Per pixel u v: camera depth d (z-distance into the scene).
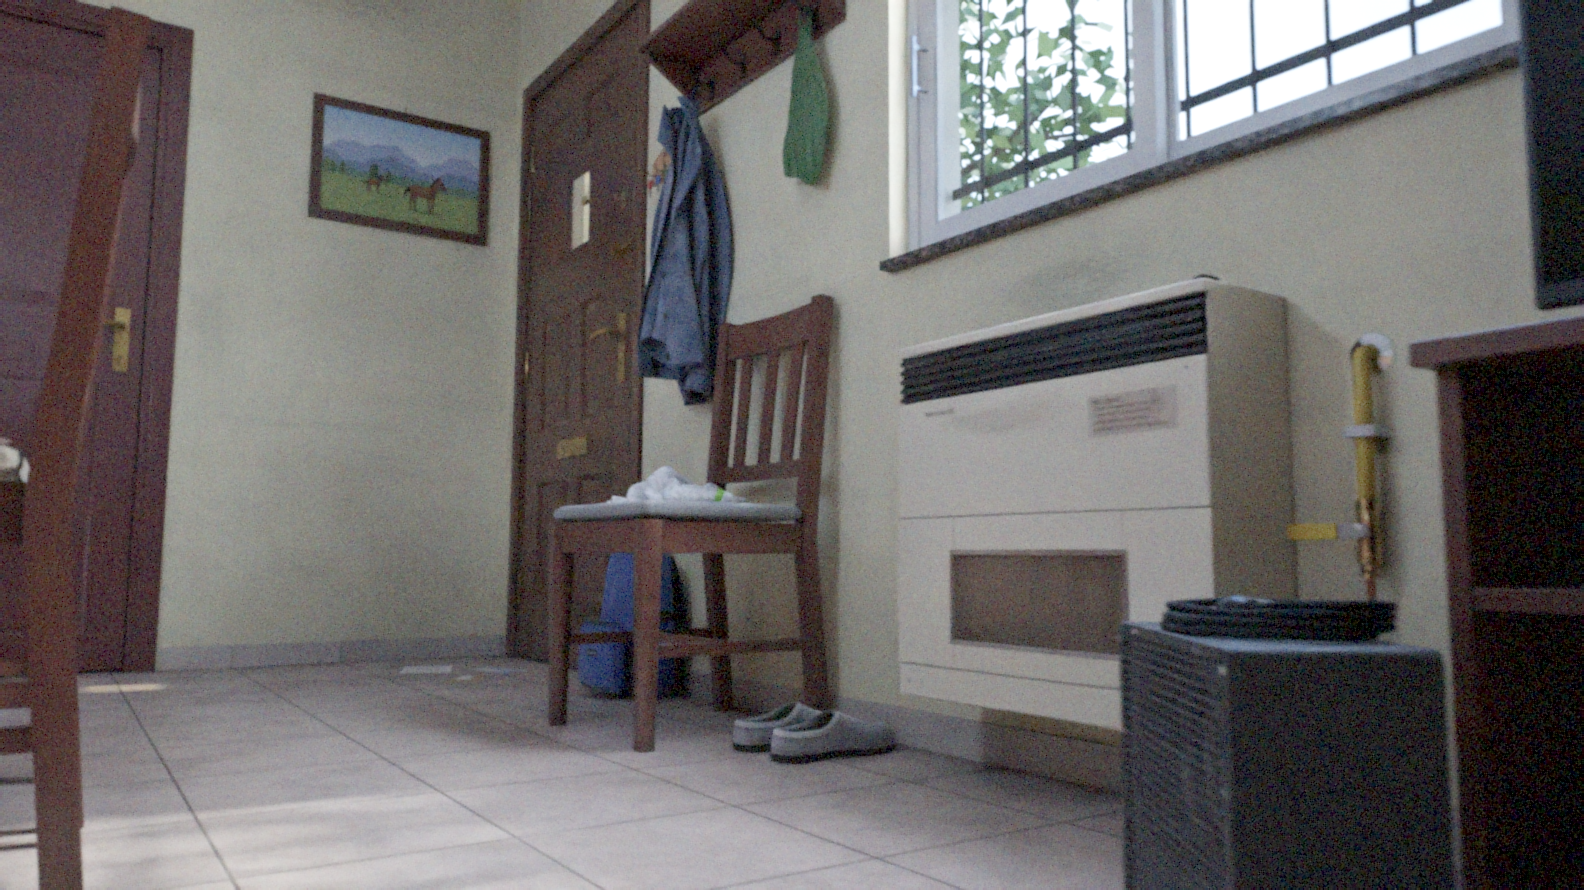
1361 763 0.798
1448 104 1.369
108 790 1.686
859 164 2.379
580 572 3.516
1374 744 0.799
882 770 1.875
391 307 3.900
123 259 3.463
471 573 3.989
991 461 1.726
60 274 3.367
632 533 2.115
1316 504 1.479
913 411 1.889
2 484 1.064
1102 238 1.811
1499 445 1.014
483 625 3.999
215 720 2.397
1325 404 1.477
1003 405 1.712
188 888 1.194
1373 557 1.372
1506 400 1.030
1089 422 1.568
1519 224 1.294
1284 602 0.881
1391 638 1.387
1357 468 1.396
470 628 3.971
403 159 3.952
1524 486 1.037
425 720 2.412
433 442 3.948
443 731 2.263
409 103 3.993
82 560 3.348
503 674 3.351
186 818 1.510
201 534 3.509
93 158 1.122
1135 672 1.081
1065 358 1.621
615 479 3.313
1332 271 1.480
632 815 1.539
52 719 1.067
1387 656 0.805
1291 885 0.792
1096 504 1.549
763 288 2.674
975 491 1.752
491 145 4.157
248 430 3.609
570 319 3.702
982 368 1.757
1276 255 1.550
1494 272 1.314
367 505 3.802
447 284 4.021
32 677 1.061
